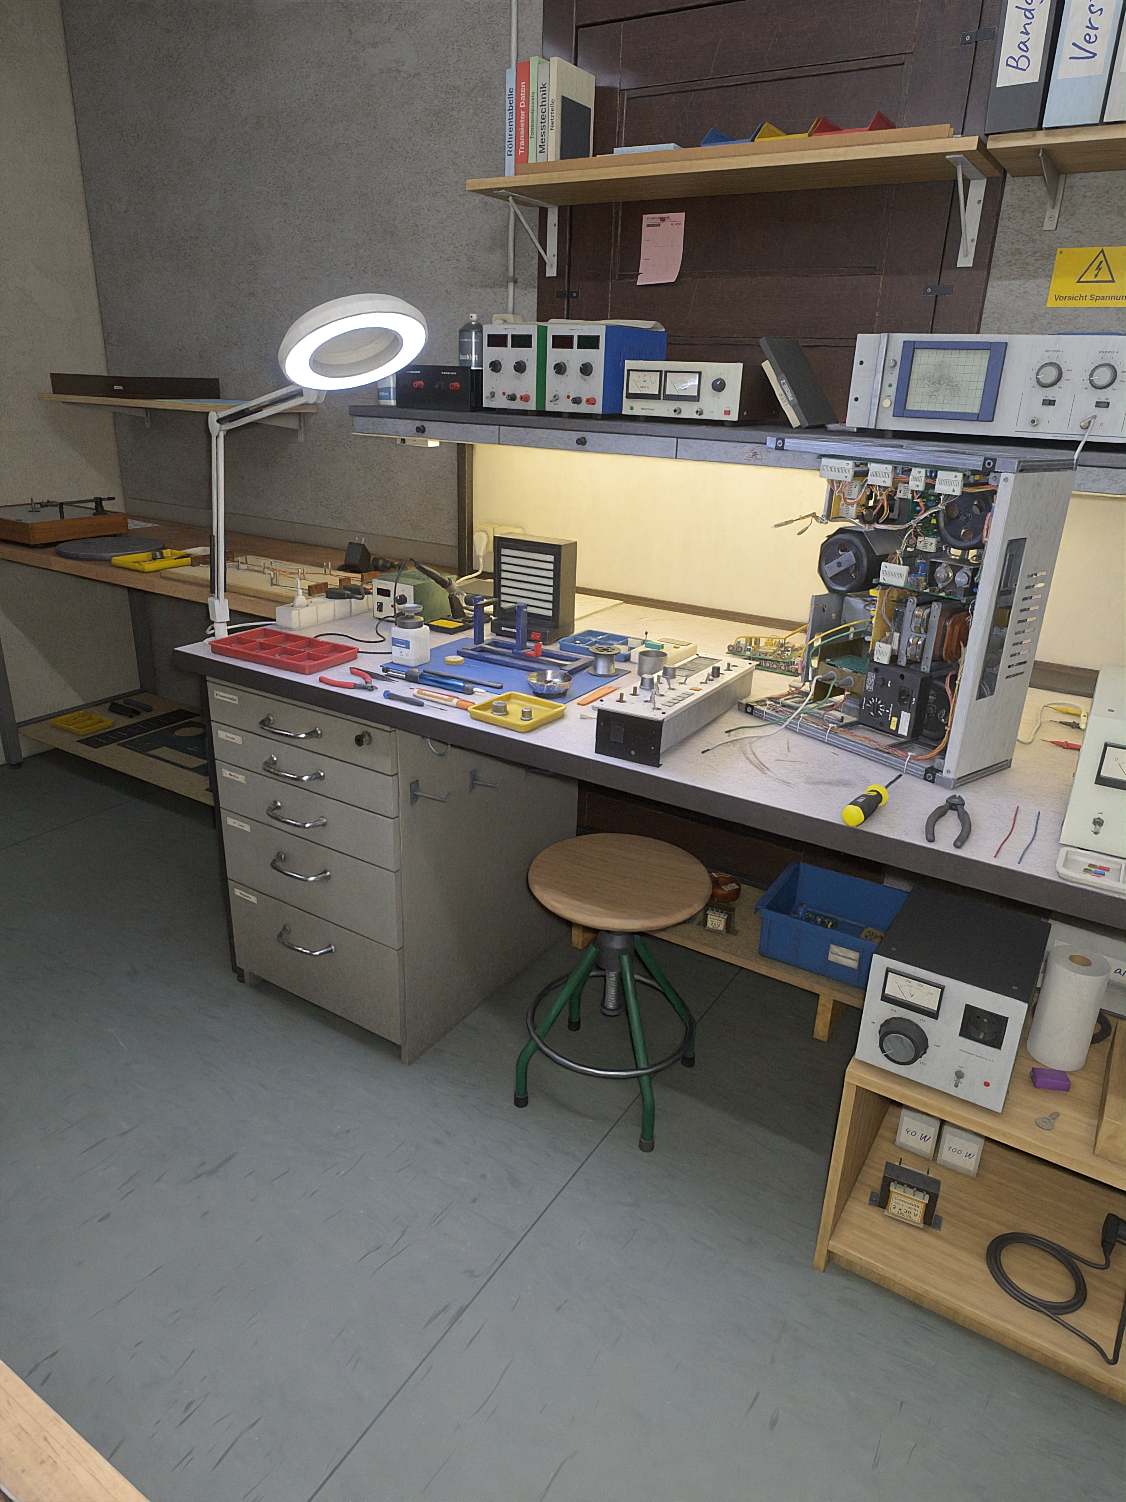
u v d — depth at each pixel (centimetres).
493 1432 129.7
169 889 259.6
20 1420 42.2
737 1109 188.4
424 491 276.5
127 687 368.9
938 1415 133.8
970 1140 163.3
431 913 191.9
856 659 153.3
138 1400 132.2
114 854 276.8
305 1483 123.1
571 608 203.3
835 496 145.5
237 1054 198.8
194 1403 132.1
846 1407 134.4
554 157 206.1
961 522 131.2
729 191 202.3
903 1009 134.5
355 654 186.8
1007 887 115.6
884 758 144.1
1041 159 158.6
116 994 216.2
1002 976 130.6
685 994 222.9
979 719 134.8
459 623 210.9
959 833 123.5
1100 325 180.0
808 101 194.5
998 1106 131.1
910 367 153.5
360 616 219.8
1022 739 157.1
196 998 215.7
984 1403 135.6
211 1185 167.0
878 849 123.1
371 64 245.9
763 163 177.2
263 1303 146.4
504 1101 188.4
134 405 281.8
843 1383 137.6
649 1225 162.1
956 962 133.4
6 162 293.8
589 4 210.0
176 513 335.3
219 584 189.5
